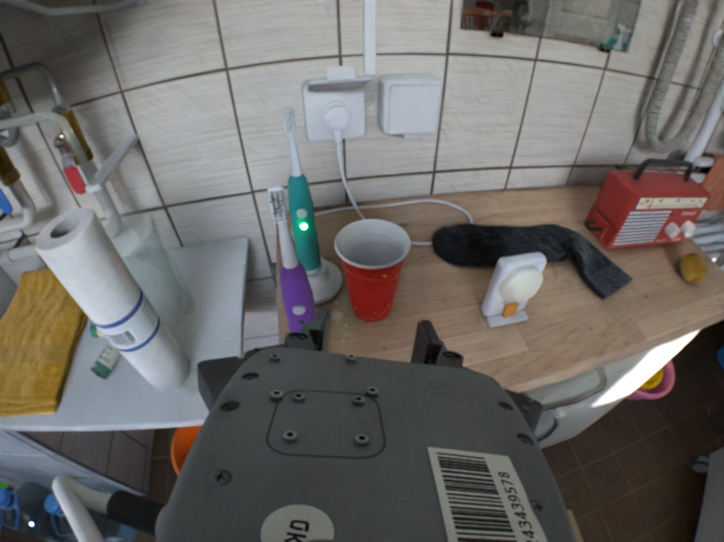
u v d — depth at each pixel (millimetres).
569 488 921
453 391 108
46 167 441
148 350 348
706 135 520
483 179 625
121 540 756
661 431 1003
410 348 401
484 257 494
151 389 409
